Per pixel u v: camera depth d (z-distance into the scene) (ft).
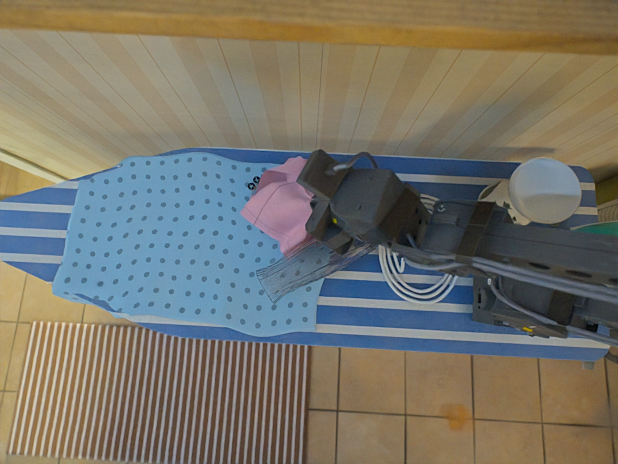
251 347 4.580
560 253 0.839
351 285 1.902
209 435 4.399
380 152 2.317
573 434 4.404
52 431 4.412
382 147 2.234
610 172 2.450
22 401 4.473
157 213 1.977
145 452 4.358
